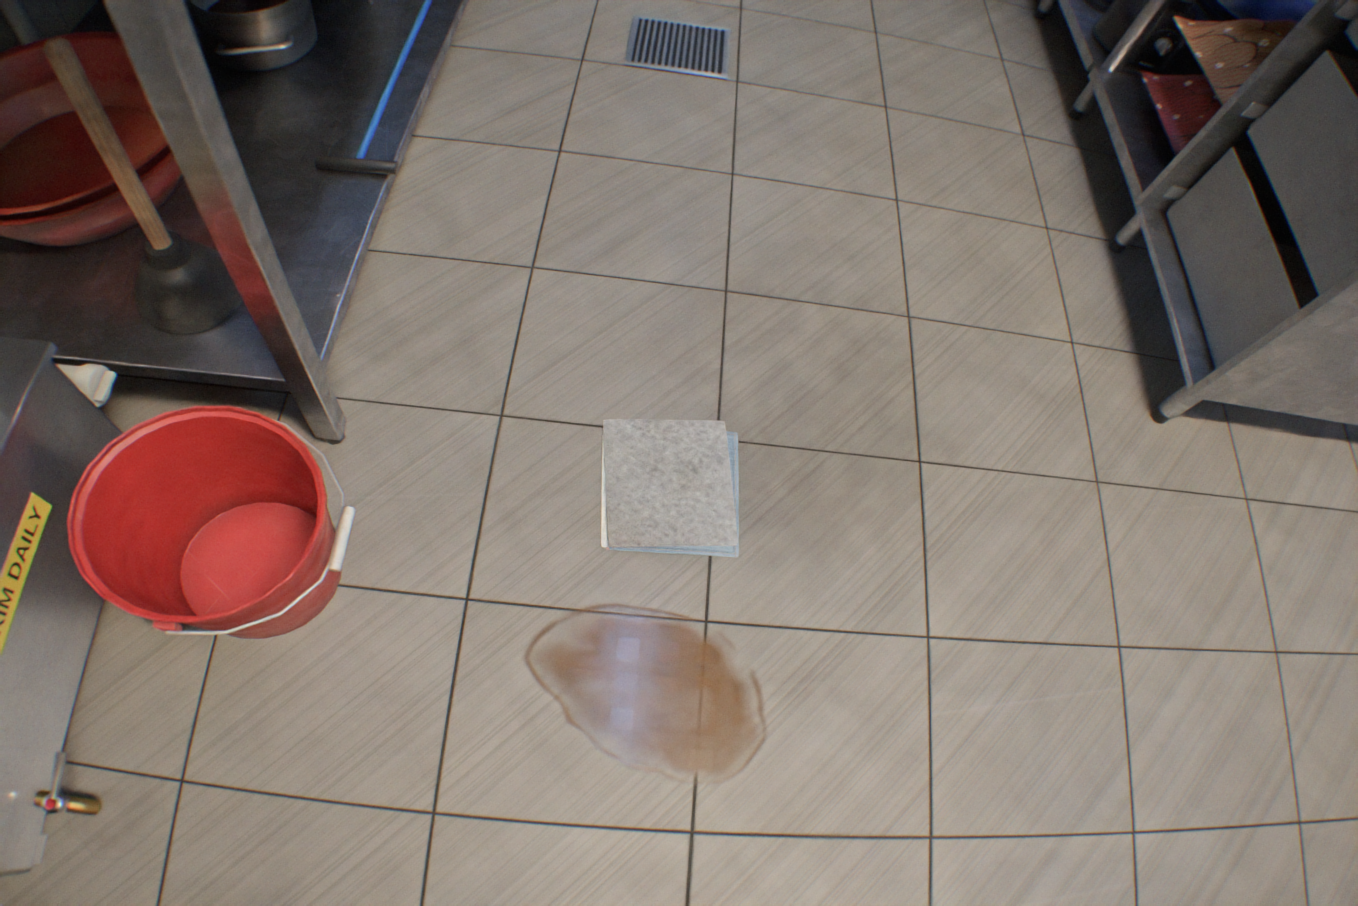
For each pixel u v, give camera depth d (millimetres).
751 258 1417
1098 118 1789
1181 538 1296
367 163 1114
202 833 896
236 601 1027
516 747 1008
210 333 981
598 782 1003
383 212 1349
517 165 1439
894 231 1501
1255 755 1140
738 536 1178
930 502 1254
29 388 760
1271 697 1188
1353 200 1010
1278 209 1387
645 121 1537
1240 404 1274
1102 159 1715
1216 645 1216
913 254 1481
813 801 1029
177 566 1022
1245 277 1223
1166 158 1507
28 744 809
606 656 1077
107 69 1045
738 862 982
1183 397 1316
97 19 1215
